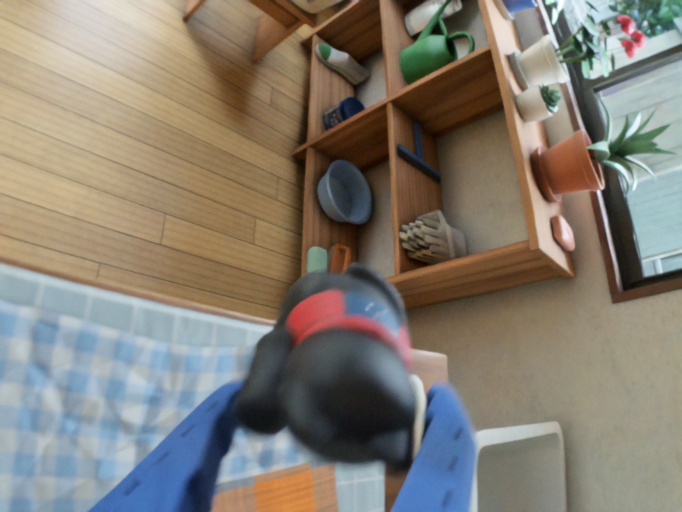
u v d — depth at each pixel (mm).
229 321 323
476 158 1353
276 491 307
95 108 1069
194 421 100
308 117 1590
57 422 216
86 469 220
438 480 84
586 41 985
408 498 79
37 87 956
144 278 1073
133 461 241
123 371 253
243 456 298
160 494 78
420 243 1121
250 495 291
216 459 100
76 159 1005
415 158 1306
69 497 207
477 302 1223
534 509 874
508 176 1259
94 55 1093
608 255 992
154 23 1267
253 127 1483
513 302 1148
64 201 962
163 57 1268
